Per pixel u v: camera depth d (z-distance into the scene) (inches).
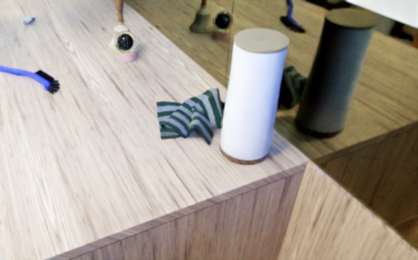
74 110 33.42
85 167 27.60
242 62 22.72
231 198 26.04
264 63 22.14
